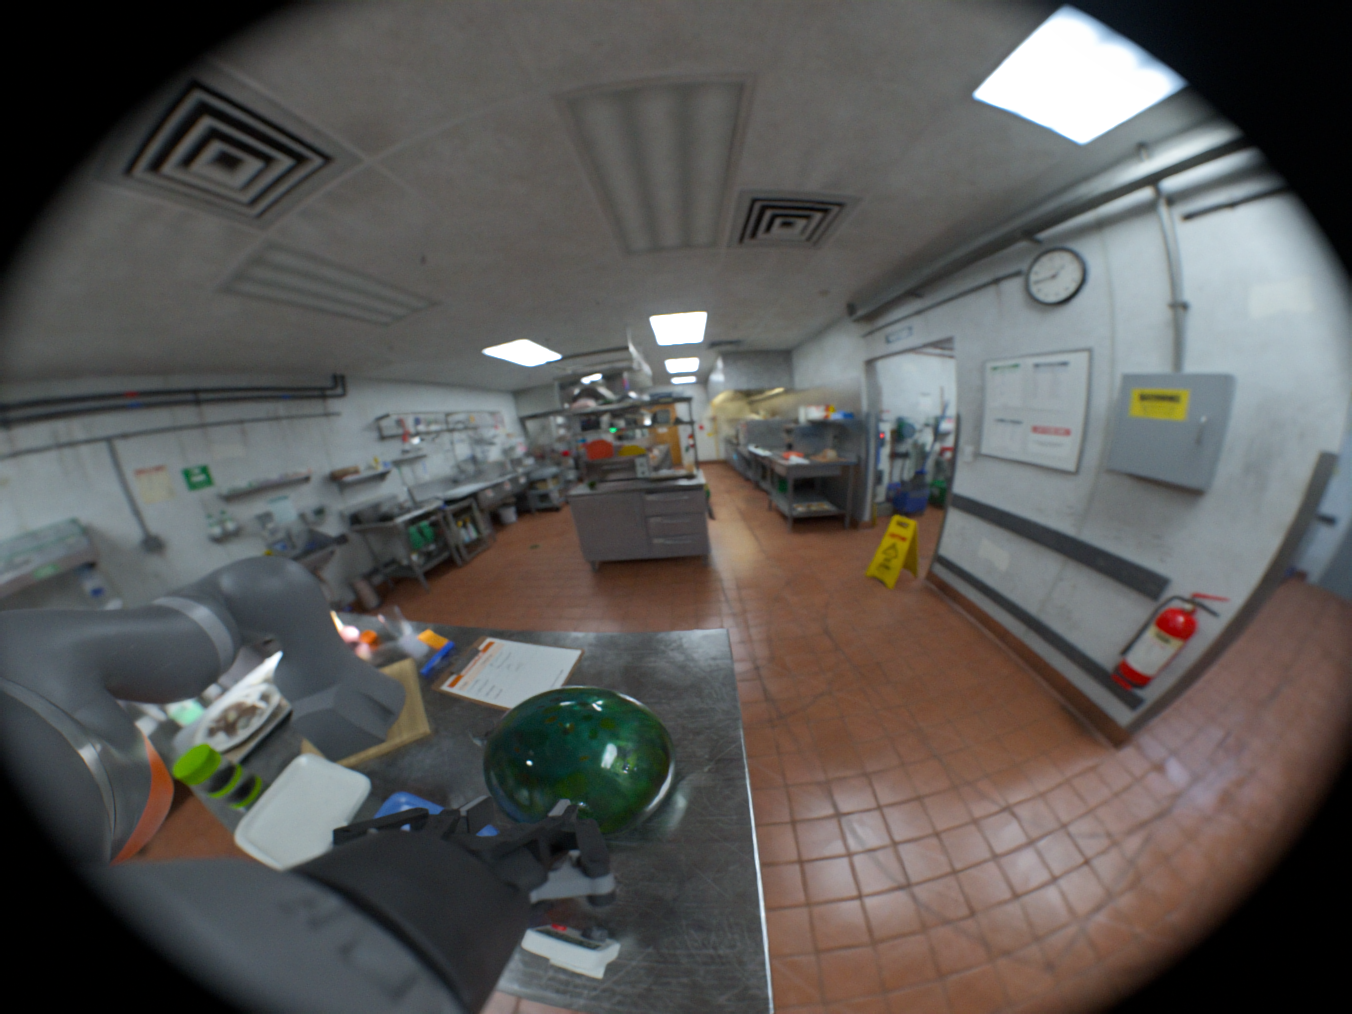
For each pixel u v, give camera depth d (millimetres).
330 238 534
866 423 2684
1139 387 422
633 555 2707
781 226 1062
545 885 57
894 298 1549
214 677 133
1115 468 584
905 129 317
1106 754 427
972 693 1005
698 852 231
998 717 831
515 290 1553
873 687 1226
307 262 592
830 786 787
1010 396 1069
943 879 328
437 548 2915
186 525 858
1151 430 422
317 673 319
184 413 777
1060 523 915
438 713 462
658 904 163
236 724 278
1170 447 370
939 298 1280
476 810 115
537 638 726
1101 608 682
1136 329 375
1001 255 744
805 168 610
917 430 3329
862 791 732
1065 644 817
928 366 3137
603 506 2529
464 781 323
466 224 780
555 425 5881
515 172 554
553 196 736
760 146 516
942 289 1221
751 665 1541
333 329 1227
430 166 410
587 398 3012
